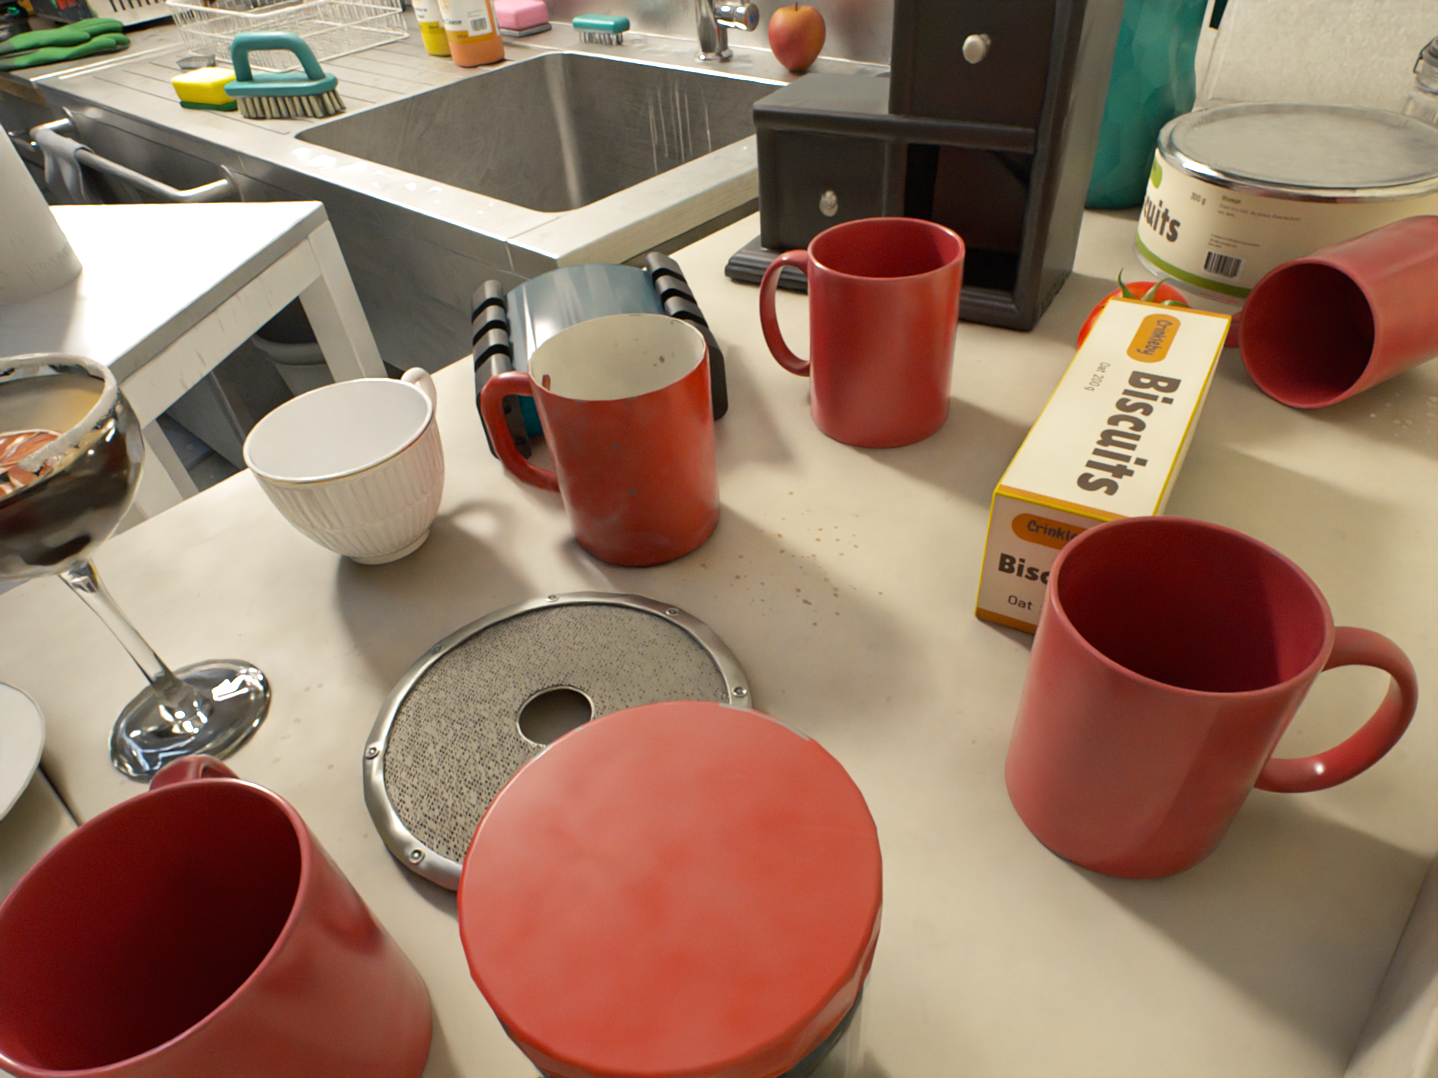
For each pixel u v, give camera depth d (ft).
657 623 1.321
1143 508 1.115
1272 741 0.858
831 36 3.576
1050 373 1.794
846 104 1.892
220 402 6.014
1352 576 1.329
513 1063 0.916
